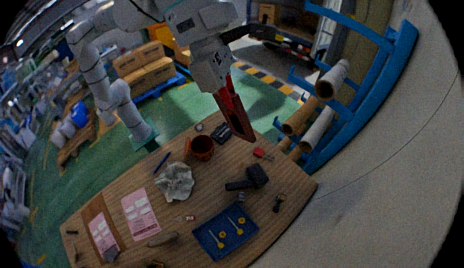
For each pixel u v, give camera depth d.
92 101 2.278
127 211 0.450
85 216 0.386
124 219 0.427
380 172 0.163
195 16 0.150
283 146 1.086
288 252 0.266
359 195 0.194
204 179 0.554
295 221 0.431
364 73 0.836
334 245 0.149
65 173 1.218
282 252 0.291
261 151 0.606
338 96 1.239
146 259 0.339
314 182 0.525
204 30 0.168
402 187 0.080
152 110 1.928
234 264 0.354
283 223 0.438
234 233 0.424
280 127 0.865
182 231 0.427
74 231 0.306
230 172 0.571
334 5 1.205
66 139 1.447
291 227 0.412
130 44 3.804
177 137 0.678
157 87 2.052
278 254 0.297
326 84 0.541
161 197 0.502
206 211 0.477
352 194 0.225
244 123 0.348
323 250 0.163
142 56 1.856
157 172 0.567
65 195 1.012
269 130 1.675
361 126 0.409
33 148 1.422
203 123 0.728
